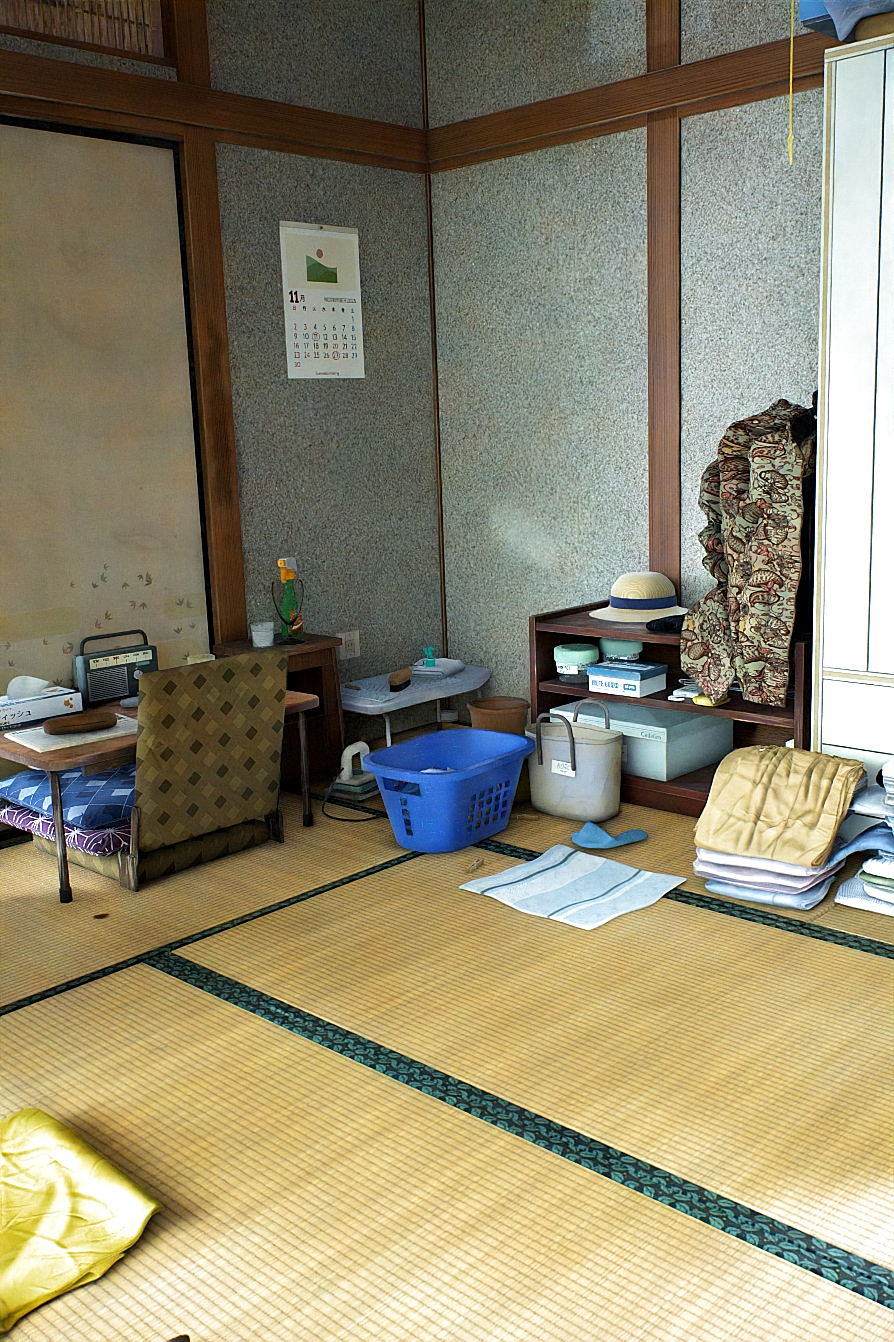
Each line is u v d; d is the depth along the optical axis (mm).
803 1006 2140
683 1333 1392
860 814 2850
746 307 3297
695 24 3264
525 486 3904
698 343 3411
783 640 2855
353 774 3430
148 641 3426
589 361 3664
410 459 4048
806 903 2543
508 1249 1544
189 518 3479
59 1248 1554
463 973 2319
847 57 2583
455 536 4141
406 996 2235
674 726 3205
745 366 3327
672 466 3516
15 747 2749
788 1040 2027
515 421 3889
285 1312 1450
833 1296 1441
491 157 3769
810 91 3086
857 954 2334
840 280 2672
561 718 3090
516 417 3883
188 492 3467
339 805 3377
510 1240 1561
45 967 2415
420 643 4172
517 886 2726
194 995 2271
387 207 3862
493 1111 1852
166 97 3244
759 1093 1874
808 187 3130
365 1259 1536
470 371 3980
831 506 2770
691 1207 1611
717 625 2975
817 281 3154
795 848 2537
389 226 3876
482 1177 1693
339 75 3674
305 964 2384
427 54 3887
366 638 3994
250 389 3567
